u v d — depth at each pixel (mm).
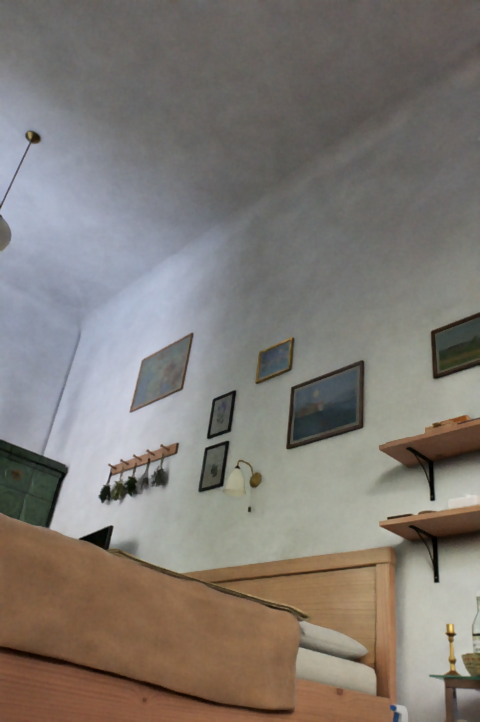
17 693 1382
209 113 4257
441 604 2360
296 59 3843
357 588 2597
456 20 3524
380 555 2568
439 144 3639
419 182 3617
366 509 2830
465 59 3700
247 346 4196
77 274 6005
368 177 4034
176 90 4133
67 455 5606
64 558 1550
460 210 3256
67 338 6687
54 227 5458
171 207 5076
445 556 2437
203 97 4154
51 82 4194
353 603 2579
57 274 6044
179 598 1754
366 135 4213
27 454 5218
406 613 2450
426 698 2241
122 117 4371
